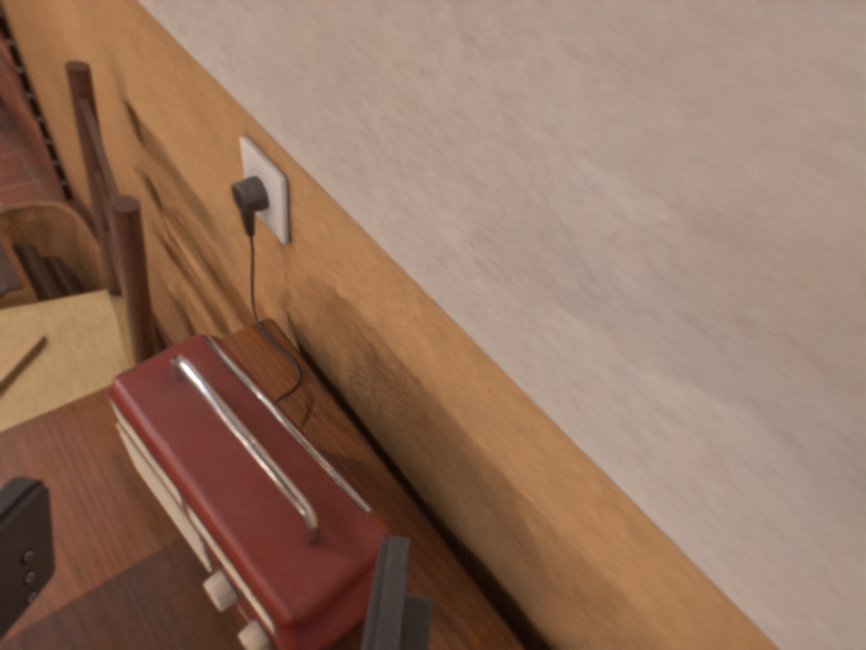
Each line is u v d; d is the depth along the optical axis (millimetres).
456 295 422
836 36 192
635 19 241
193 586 505
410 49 357
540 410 397
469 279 402
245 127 605
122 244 719
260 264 741
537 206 325
